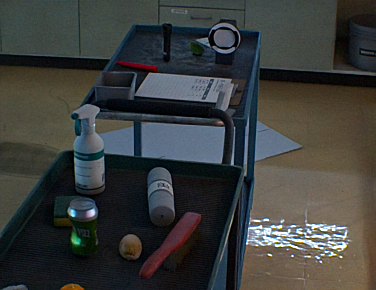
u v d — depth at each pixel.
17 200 3.815
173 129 4.537
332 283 3.264
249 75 2.928
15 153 4.253
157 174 2.134
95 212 1.855
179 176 2.260
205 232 2.003
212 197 2.159
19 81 5.164
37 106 4.809
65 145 4.348
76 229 1.871
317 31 4.988
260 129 4.549
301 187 3.980
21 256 1.891
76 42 5.200
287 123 4.653
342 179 4.061
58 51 5.238
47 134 4.467
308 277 3.301
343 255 3.448
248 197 3.454
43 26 5.183
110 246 1.939
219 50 3.003
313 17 4.956
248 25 5.026
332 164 4.206
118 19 5.108
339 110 4.836
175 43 3.227
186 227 1.899
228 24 2.959
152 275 1.836
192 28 3.336
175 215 2.073
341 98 5.003
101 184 2.158
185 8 5.030
